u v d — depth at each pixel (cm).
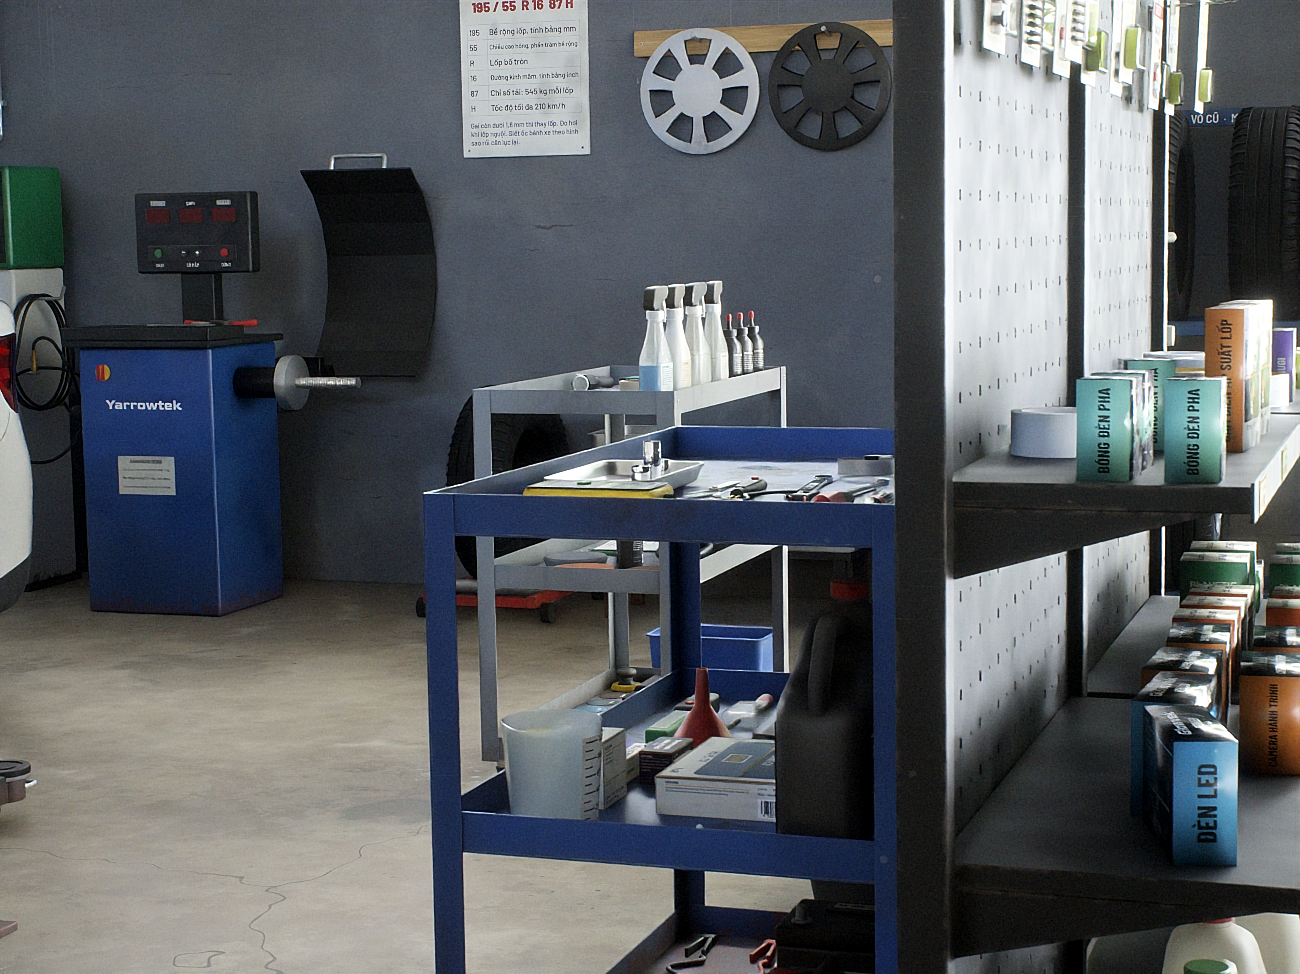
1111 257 329.8
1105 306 325.1
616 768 285.4
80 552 820.1
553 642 662.7
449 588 260.9
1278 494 682.8
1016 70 255.5
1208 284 682.7
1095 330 316.5
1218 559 336.8
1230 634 286.8
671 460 338.8
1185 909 215.9
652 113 728.3
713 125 726.6
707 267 732.5
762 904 402.1
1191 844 219.9
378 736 542.2
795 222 721.5
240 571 727.5
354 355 762.2
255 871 428.7
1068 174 291.5
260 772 507.8
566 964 371.0
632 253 740.2
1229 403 240.8
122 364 717.5
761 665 539.8
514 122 746.9
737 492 284.8
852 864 249.2
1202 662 263.5
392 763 514.2
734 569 740.8
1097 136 314.3
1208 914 215.2
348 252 770.4
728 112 719.4
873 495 268.1
